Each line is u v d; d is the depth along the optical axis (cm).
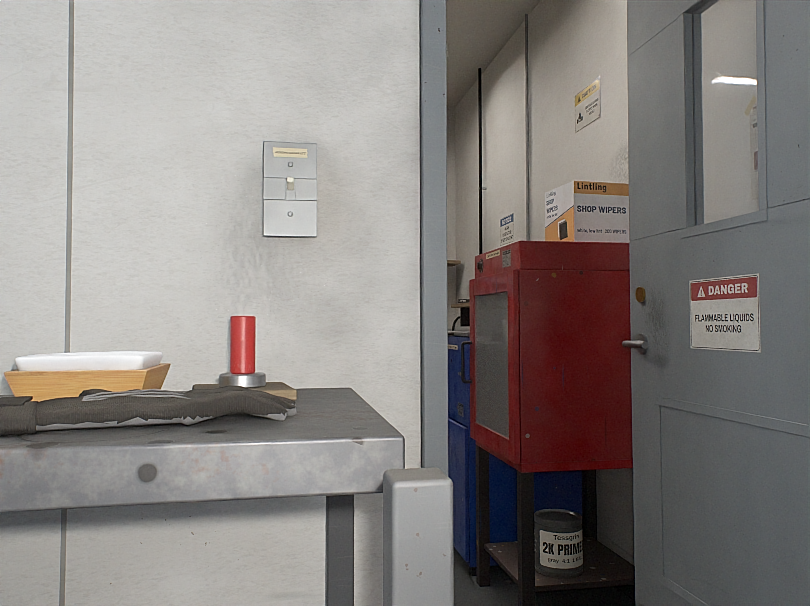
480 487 273.8
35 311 80.2
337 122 87.6
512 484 287.2
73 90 81.9
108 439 46.1
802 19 134.4
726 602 156.3
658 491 183.5
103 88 82.5
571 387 229.9
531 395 227.2
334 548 79.1
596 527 282.2
